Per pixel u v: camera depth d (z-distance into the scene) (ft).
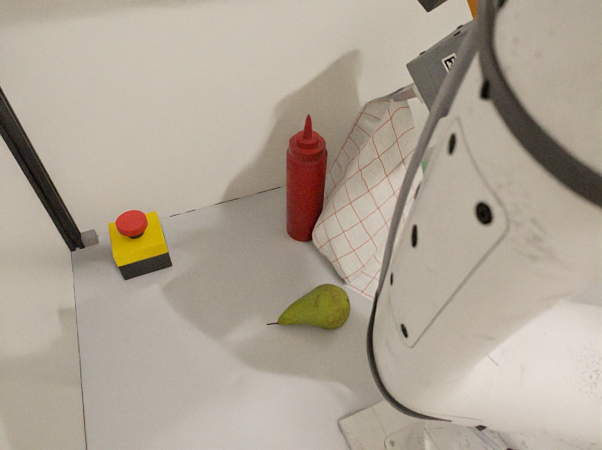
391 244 0.740
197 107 1.832
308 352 1.695
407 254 0.506
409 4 1.909
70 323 1.672
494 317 0.382
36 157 1.668
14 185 1.506
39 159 1.687
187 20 1.568
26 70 1.466
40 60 1.462
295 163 1.742
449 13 2.034
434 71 1.197
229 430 1.483
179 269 1.963
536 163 0.265
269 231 2.146
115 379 1.597
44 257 1.597
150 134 1.829
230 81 1.810
